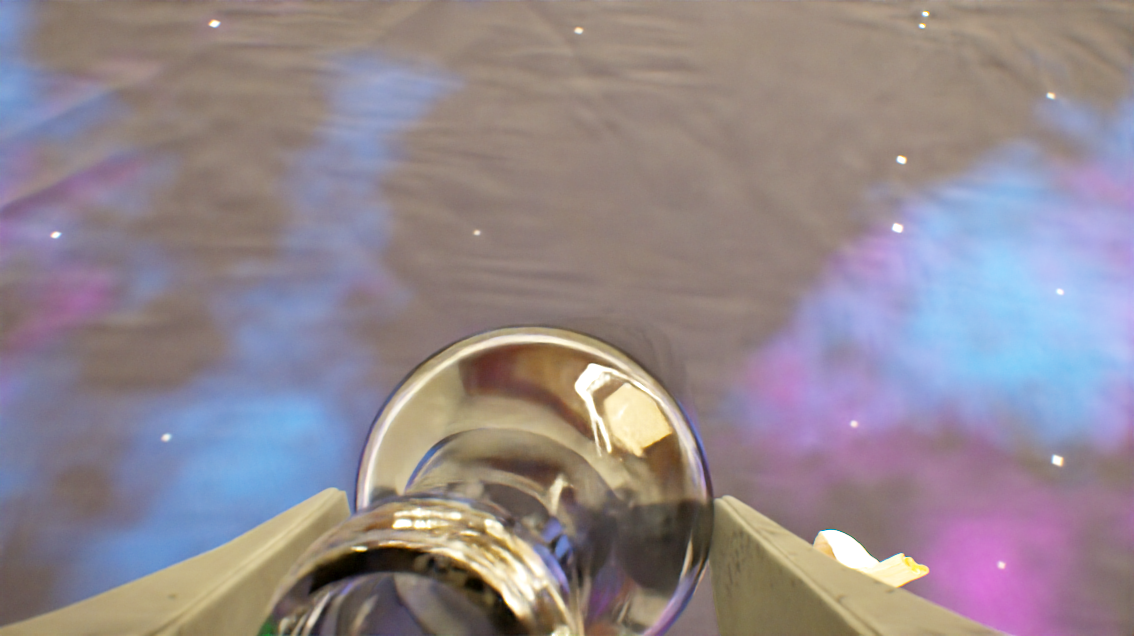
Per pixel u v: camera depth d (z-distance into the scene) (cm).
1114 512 41.7
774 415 42.4
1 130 45.7
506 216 46.1
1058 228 49.0
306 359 41.5
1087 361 45.3
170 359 40.9
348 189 46.0
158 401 40.0
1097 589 39.9
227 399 40.3
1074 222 49.3
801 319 44.9
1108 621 39.3
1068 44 55.6
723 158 49.1
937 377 44.1
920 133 51.2
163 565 36.8
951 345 45.0
